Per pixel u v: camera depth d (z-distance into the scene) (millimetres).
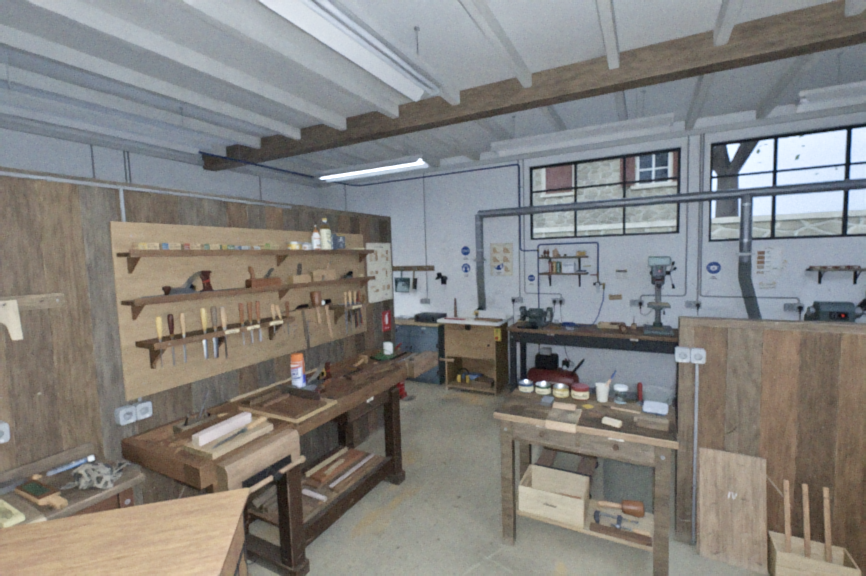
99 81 2831
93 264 1851
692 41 2444
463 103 3161
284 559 2118
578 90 2765
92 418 1854
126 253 1853
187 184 4581
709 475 2202
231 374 2477
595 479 2957
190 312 2210
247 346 2530
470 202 5255
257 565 2220
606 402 2347
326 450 3228
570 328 4303
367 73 2832
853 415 1939
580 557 2208
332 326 3218
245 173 5208
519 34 2386
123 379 1963
